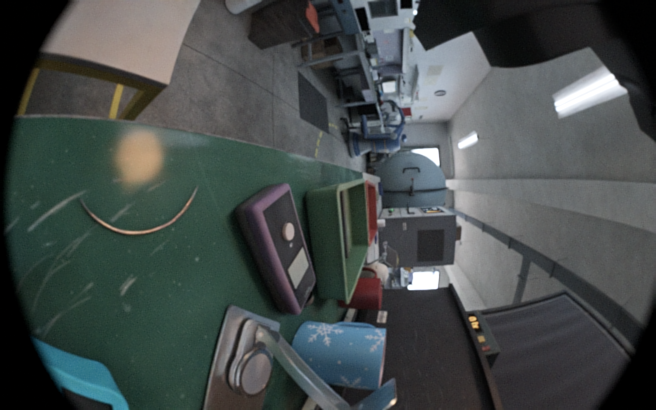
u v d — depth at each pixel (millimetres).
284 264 184
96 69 74
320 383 126
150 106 535
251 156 186
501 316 634
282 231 186
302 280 217
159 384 55
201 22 655
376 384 175
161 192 94
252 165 187
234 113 1073
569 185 1033
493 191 2902
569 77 807
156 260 86
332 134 3106
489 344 316
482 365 221
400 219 1414
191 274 111
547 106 1394
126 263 66
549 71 1104
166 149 96
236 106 1084
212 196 138
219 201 145
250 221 157
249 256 176
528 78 1591
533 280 1911
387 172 2260
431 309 468
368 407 89
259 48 1232
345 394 243
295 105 1884
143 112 507
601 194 592
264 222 160
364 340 215
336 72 3197
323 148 2667
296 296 199
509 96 2256
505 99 2411
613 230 525
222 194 148
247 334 138
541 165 1803
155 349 66
